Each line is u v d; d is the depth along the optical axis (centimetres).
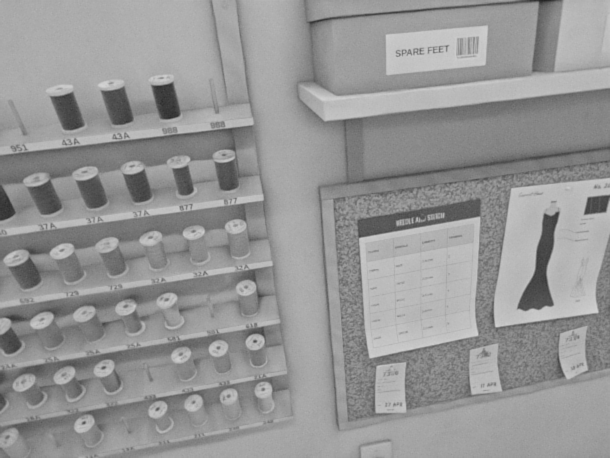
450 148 69.7
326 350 81.6
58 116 52.6
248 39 58.6
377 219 71.0
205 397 81.2
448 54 45.4
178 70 58.7
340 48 43.7
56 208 57.2
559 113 70.5
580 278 83.5
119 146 61.2
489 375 88.7
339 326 77.9
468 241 75.6
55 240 64.9
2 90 56.1
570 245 79.7
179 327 67.2
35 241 64.5
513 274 80.2
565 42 47.2
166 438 73.9
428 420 93.7
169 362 76.8
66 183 62.0
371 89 45.7
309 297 76.3
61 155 60.4
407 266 75.5
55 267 66.5
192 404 74.1
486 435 98.9
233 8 55.3
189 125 54.4
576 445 106.0
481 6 44.1
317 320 78.5
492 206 73.9
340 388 83.7
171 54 57.8
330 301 75.5
